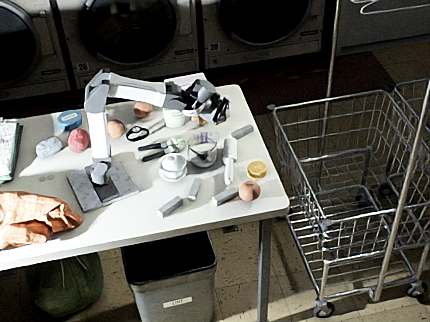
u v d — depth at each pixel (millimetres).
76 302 2729
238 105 2503
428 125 3011
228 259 2997
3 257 1963
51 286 2558
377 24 4267
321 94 3953
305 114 3807
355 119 3754
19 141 2364
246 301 2815
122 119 2463
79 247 1982
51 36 3670
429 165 3432
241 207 2085
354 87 3996
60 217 2036
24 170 2261
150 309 2515
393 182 3220
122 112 2497
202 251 2700
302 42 4114
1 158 2239
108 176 2152
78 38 3723
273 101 3917
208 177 2199
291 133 3678
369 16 4206
